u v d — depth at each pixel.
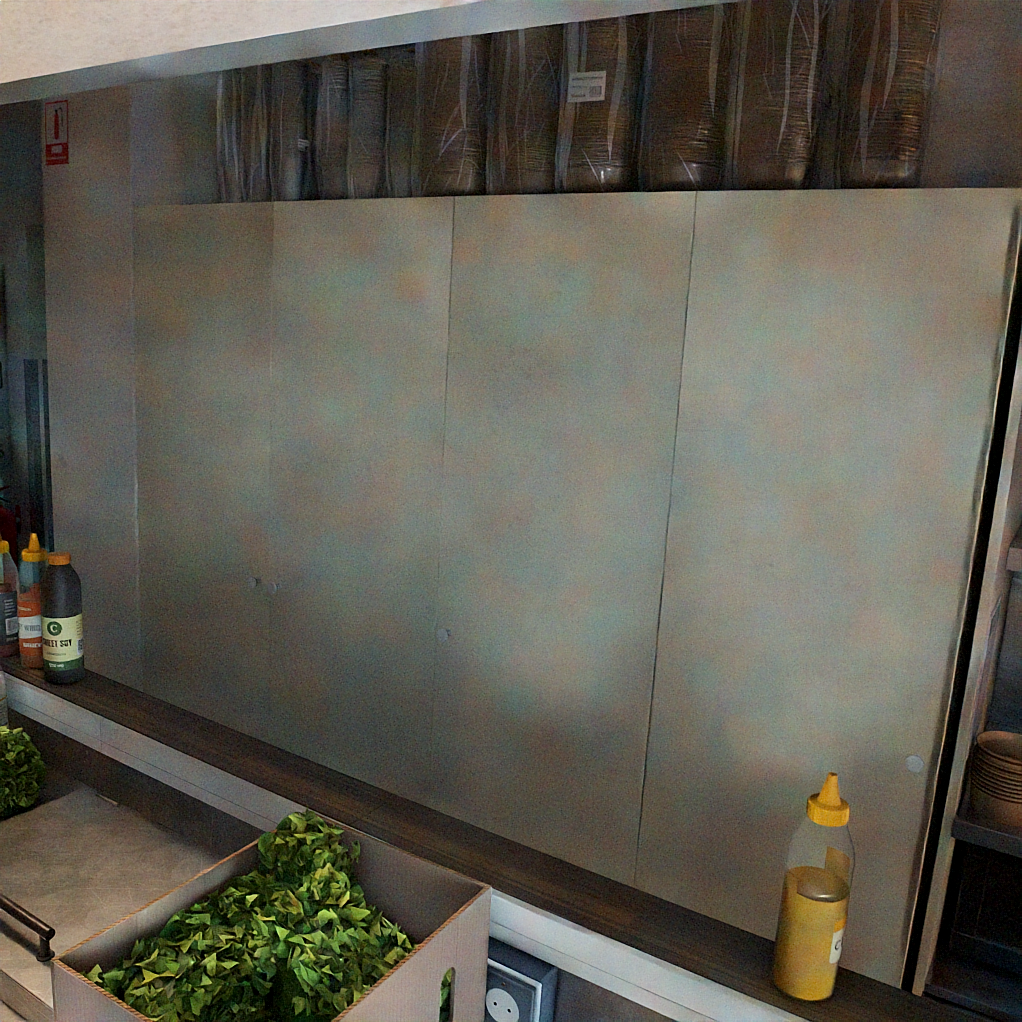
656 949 1.138
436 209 2.273
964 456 1.720
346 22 0.890
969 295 1.678
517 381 2.216
